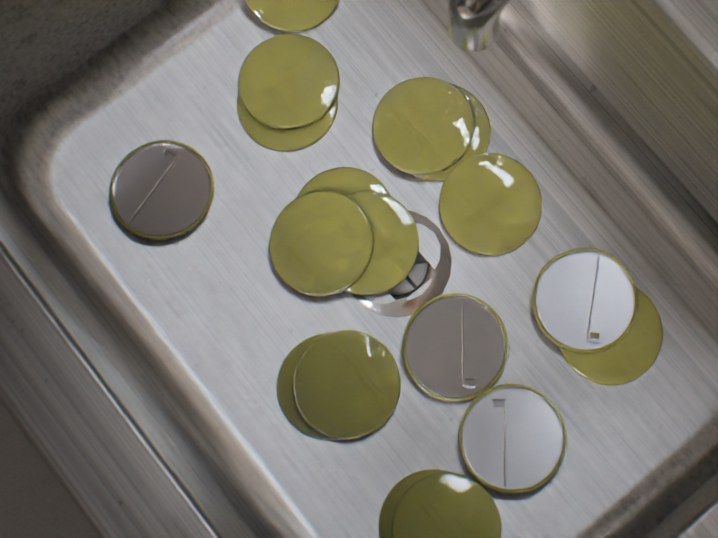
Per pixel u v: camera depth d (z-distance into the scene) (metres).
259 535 0.849
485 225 0.915
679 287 0.908
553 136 0.934
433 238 0.918
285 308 0.904
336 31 0.953
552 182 0.926
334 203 0.909
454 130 0.927
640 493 0.869
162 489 0.709
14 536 1.557
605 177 0.927
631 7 0.810
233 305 0.903
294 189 0.925
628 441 0.882
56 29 0.879
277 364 0.894
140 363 0.879
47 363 0.725
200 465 0.835
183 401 0.877
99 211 0.918
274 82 0.935
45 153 0.923
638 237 0.917
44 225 0.904
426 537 0.859
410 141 0.925
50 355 0.726
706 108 0.812
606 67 0.892
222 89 0.941
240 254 0.913
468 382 0.893
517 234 0.915
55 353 0.726
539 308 0.900
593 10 0.855
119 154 0.928
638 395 0.890
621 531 0.858
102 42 0.924
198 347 0.895
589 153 0.930
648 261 0.913
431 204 0.924
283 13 0.946
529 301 0.907
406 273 0.906
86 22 0.895
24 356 0.726
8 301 0.733
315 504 0.870
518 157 0.931
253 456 0.876
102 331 0.872
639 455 0.880
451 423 0.886
